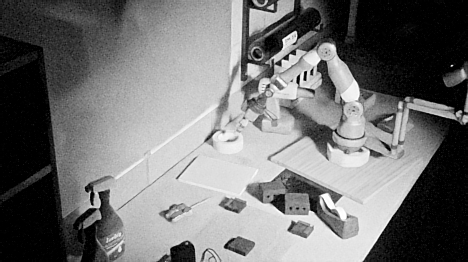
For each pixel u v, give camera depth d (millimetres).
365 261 3095
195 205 2240
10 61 1203
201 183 2355
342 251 2070
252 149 2583
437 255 3497
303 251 2065
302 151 2544
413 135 2707
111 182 1907
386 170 2443
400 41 3282
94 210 1767
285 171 2453
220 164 2465
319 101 2950
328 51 2299
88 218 1740
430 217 3109
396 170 2445
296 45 3164
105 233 1941
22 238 1525
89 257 1791
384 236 3258
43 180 1400
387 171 2437
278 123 2501
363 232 2155
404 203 3888
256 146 2603
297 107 2896
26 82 1302
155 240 2095
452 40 3520
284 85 2389
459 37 3563
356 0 3220
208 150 2569
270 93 2411
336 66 2329
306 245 2091
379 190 2341
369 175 2411
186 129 2487
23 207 1474
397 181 2415
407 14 3706
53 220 1439
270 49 2644
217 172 2418
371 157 2519
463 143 4501
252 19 2711
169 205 2256
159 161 2383
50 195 1409
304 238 2120
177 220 2185
